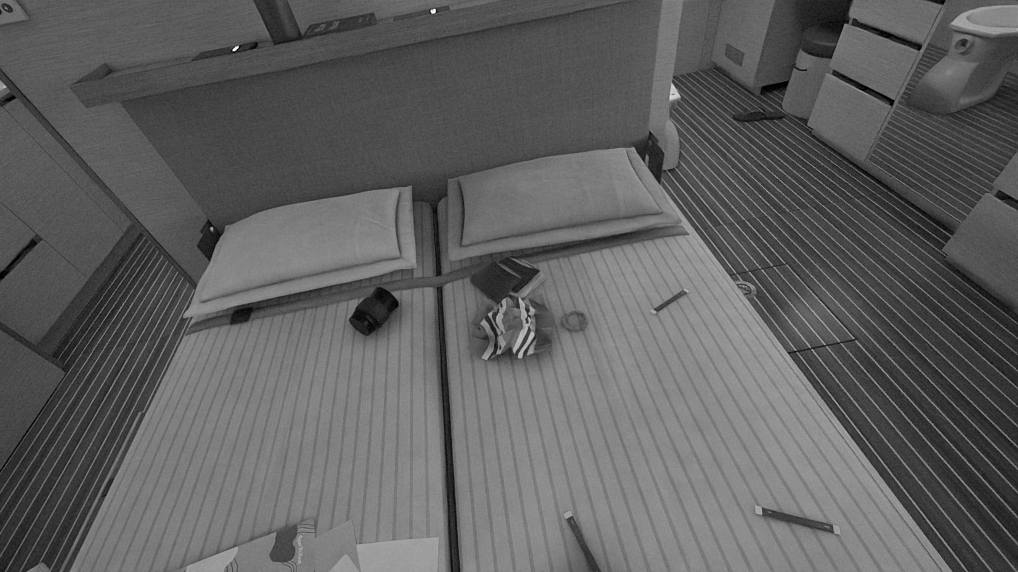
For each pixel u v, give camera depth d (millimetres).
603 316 982
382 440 846
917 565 606
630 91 1347
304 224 1178
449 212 1265
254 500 798
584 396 853
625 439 787
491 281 1076
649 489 718
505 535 698
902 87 1799
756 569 624
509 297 1061
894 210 1894
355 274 1122
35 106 1175
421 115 1305
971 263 1532
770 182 2146
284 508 784
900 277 1642
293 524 762
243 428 905
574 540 679
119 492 846
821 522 647
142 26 1088
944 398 1311
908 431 1260
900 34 1765
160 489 836
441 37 1057
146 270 2345
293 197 1431
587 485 734
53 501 1472
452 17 1031
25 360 1730
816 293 1643
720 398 814
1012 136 1464
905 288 1605
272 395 954
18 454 1625
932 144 1724
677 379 854
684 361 877
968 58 1545
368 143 1342
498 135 1384
